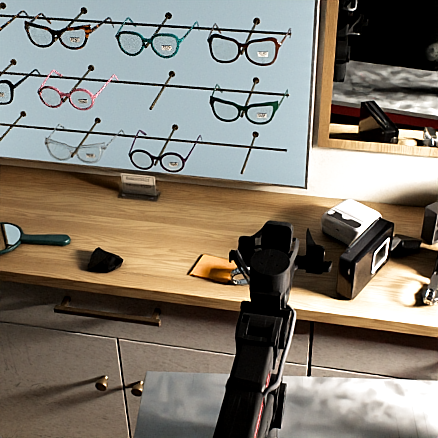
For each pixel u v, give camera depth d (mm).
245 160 1656
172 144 1818
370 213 1726
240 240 1295
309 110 1691
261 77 1670
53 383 1898
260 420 1055
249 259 1290
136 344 1753
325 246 1712
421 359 1596
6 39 1749
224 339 1684
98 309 1713
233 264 1660
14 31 1733
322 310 1541
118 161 1880
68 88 1789
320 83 1704
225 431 999
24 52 1759
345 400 1367
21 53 1762
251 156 1791
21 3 1689
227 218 1807
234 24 1613
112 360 1802
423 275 1624
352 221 1702
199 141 1716
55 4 1673
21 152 1927
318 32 1638
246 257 1290
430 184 1792
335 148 1790
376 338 1589
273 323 1137
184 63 1690
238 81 1687
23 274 1656
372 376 1654
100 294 1684
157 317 1655
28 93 1821
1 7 1690
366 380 1404
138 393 1803
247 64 1659
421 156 1755
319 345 1634
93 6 1657
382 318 1519
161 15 1636
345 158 1800
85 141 1866
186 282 1619
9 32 1737
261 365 1083
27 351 1848
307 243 1298
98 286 1629
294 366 1686
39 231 1778
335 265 1657
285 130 1733
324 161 1817
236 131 1761
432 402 1359
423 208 1826
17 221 1812
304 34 1593
